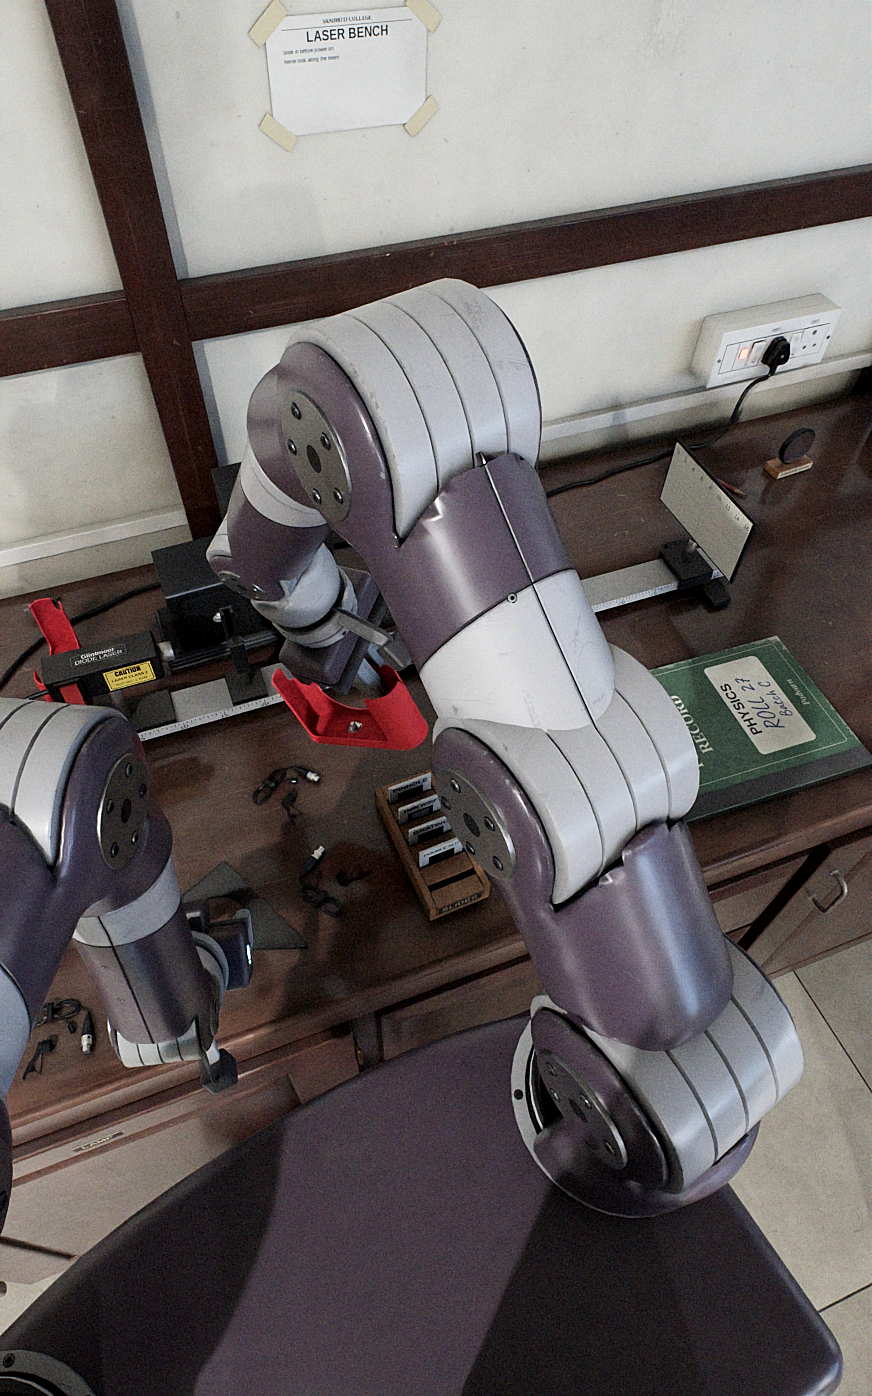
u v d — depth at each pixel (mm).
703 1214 463
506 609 318
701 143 1053
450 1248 453
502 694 326
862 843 1078
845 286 1314
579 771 321
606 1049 368
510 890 359
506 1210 464
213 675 1073
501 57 900
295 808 953
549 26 894
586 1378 420
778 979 1703
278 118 868
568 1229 459
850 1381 1318
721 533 1056
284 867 911
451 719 352
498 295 1113
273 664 1084
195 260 946
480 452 309
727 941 396
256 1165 477
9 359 935
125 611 1140
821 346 1319
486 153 970
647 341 1258
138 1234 457
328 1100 499
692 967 359
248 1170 476
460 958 853
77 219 875
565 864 324
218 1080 669
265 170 902
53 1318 435
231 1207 465
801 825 943
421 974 844
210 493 1158
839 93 1067
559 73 933
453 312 307
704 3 931
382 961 848
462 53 884
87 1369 422
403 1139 485
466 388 302
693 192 1100
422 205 989
